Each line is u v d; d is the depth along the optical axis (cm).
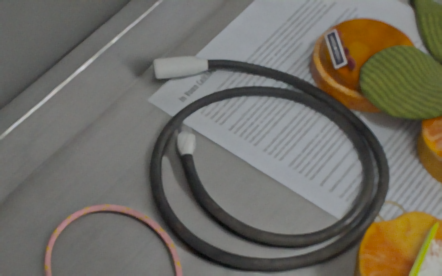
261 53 73.2
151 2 68.4
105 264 61.6
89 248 62.4
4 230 63.3
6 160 62.5
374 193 64.8
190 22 74.1
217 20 75.7
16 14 58.6
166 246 62.4
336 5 76.5
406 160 66.6
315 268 61.2
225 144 67.6
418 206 64.1
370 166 65.3
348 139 67.8
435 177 65.3
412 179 65.5
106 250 62.3
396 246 58.9
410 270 57.8
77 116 67.2
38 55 63.0
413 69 68.1
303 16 75.7
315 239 61.9
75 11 63.8
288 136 68.0
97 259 61.8
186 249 62.2
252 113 69.4
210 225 63.4
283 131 68.3
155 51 71.8
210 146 67.6
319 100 69.2
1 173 62.8
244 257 60.9
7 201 64.8
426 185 65.2
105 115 69.6
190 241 61.9
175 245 62.4
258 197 64.8
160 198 63.9
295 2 76.8
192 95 70.6
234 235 62.9
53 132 65.6
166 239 62.3
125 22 67.1
